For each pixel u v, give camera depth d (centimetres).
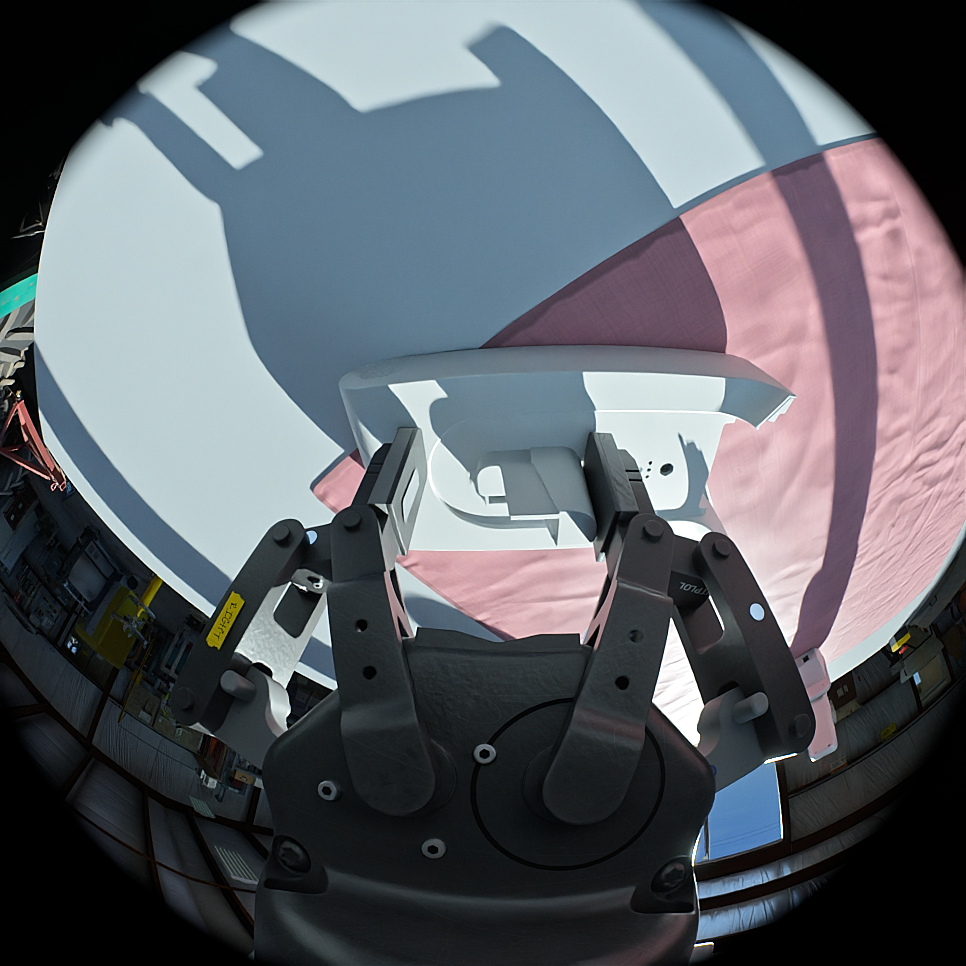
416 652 5.7
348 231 9.9
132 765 273.0
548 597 22.2
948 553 18.5
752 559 19.0
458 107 6.7
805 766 250.3
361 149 7.7
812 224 6.4
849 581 21.2
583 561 19.7
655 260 9.6
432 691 5.1
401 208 9.4
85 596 190.6
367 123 7.0
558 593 21.9
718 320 10.5
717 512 16.6
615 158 7.4
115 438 16.9
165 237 8.6
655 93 5.1
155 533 24.3
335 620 5.5
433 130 7.3
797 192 5.8
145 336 11.9
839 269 7.1
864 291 7.1
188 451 17.1
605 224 9.2
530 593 22.0
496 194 8.9
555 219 9.3
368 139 7.4
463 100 6.4
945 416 7.9
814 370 10.6
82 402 14.7
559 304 11.3
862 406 10.8
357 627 5.6
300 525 7.8
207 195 7.8
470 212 9.4
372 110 6.6
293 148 7.3
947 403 7.3
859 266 6.4
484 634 26.3
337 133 7.1
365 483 9.6
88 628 185.8
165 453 17.4
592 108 6.2
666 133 6.2
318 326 12.3
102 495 22.4
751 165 5.9
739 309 10.0
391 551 9.0
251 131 6.2
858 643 37.0
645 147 6.9
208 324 12.0
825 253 7.0
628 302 10.8
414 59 5.0
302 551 7.5
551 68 5.2
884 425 10.9
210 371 13.6
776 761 298.3
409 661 5.5
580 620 24.0
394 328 12.4
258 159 7.3
